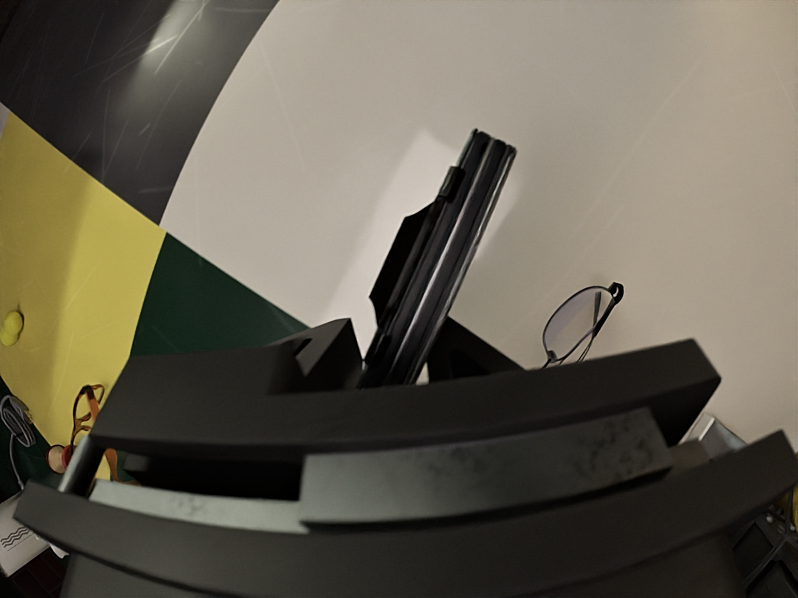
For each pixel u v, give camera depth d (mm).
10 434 385
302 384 53
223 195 259
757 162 190
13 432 351
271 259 259
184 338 281
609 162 215
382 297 81
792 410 204
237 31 241
